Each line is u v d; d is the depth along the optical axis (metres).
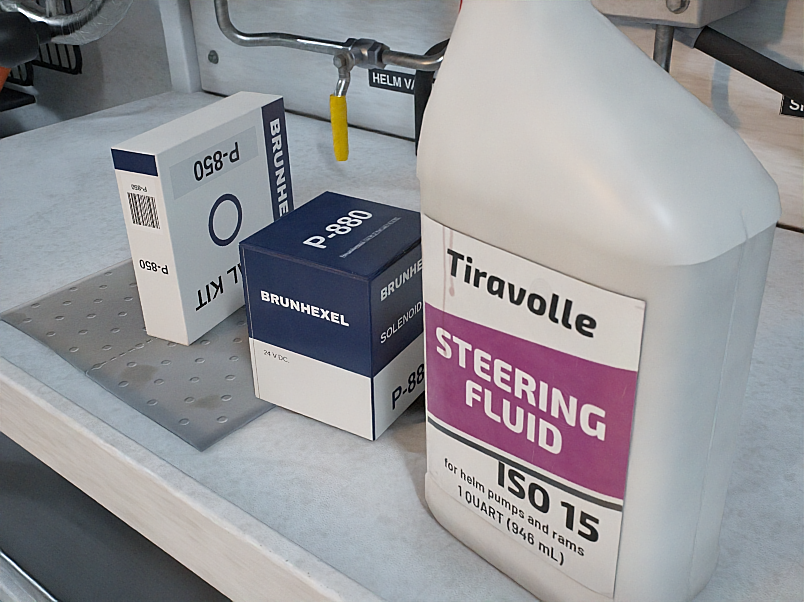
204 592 0.646
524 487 0.305
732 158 0.251
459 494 0.337
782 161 0.589
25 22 0.622
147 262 0.470
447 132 0.275
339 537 0.358
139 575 0.663
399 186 0.695
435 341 0.316
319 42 0.705
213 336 0.496
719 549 0.323
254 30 0.874
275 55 0.868
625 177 0.235
